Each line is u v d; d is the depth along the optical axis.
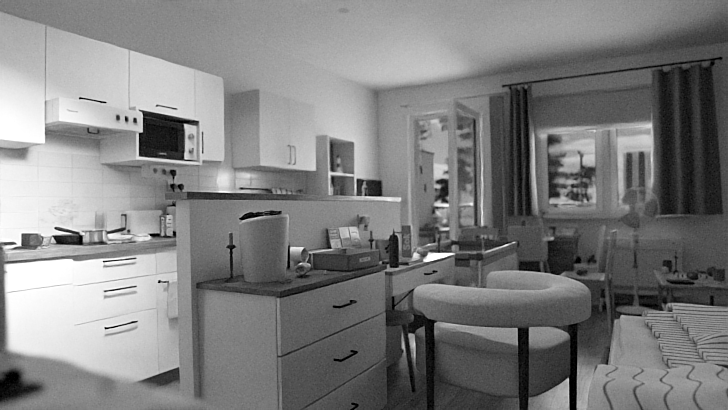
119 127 2.715
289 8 3.738
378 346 2.216
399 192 6.381
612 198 5.140
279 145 4.186
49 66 2.504
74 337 2.341
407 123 6.319
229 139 4.108
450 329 2.405
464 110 5.410
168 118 3.218
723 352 1.526
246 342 1.681
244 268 1.813
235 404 1.710
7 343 0.609
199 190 3.803
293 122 4.365
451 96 6.015
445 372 2.243
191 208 1.792
